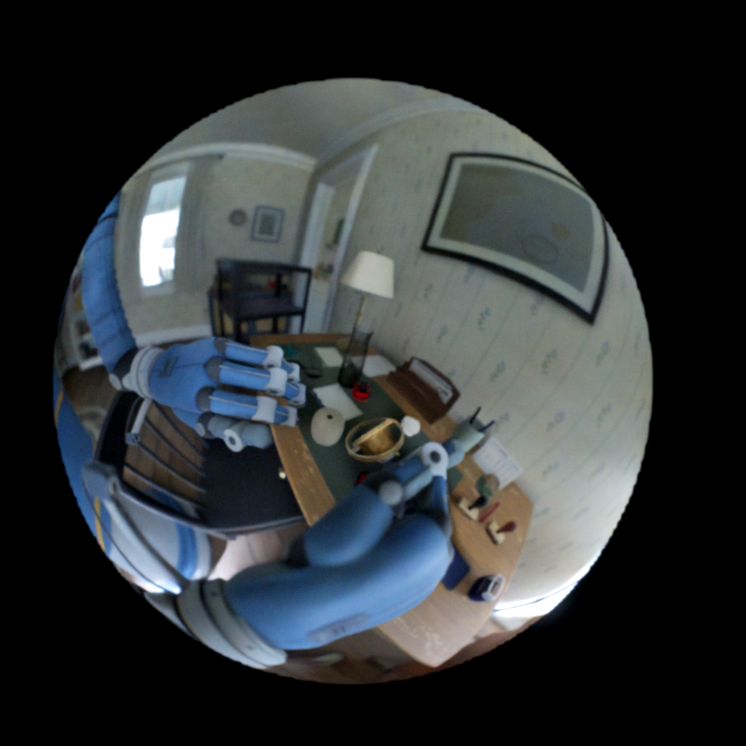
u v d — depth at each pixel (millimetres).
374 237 815
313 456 361
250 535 612
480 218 370
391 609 55
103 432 98
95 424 432
